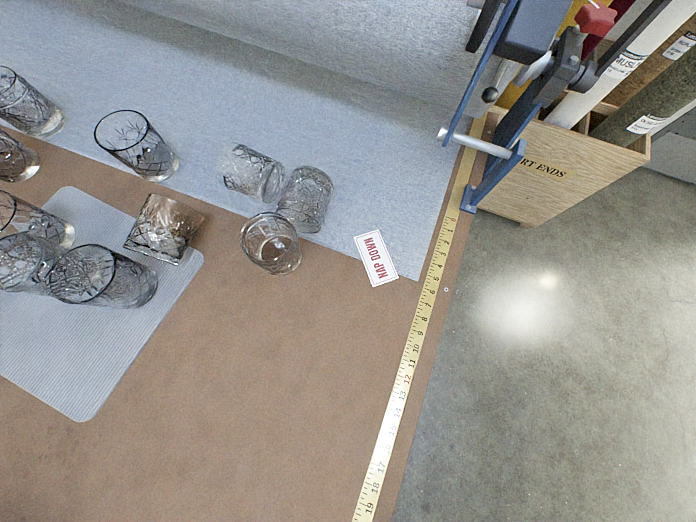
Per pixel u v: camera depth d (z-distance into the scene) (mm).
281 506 355
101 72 565
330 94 559
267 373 404
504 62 325
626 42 326
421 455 1153
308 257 463
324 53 426
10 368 385
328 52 420
